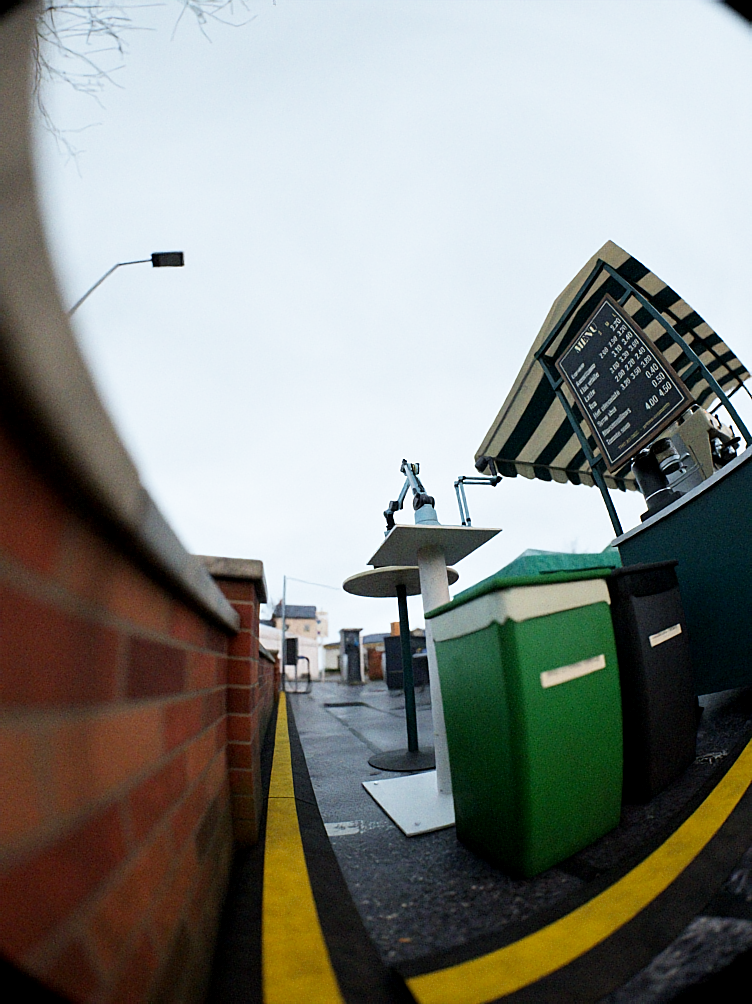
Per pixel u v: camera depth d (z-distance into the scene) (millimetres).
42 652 114
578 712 514
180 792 271
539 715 501
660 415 1037
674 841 196
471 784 565
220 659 645
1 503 95
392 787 984
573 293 1558
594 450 2641
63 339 101
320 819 710
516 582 620
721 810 186
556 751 466
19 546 107
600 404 1374
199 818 307
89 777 119
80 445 132
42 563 126
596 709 523
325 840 571
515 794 429
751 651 544
